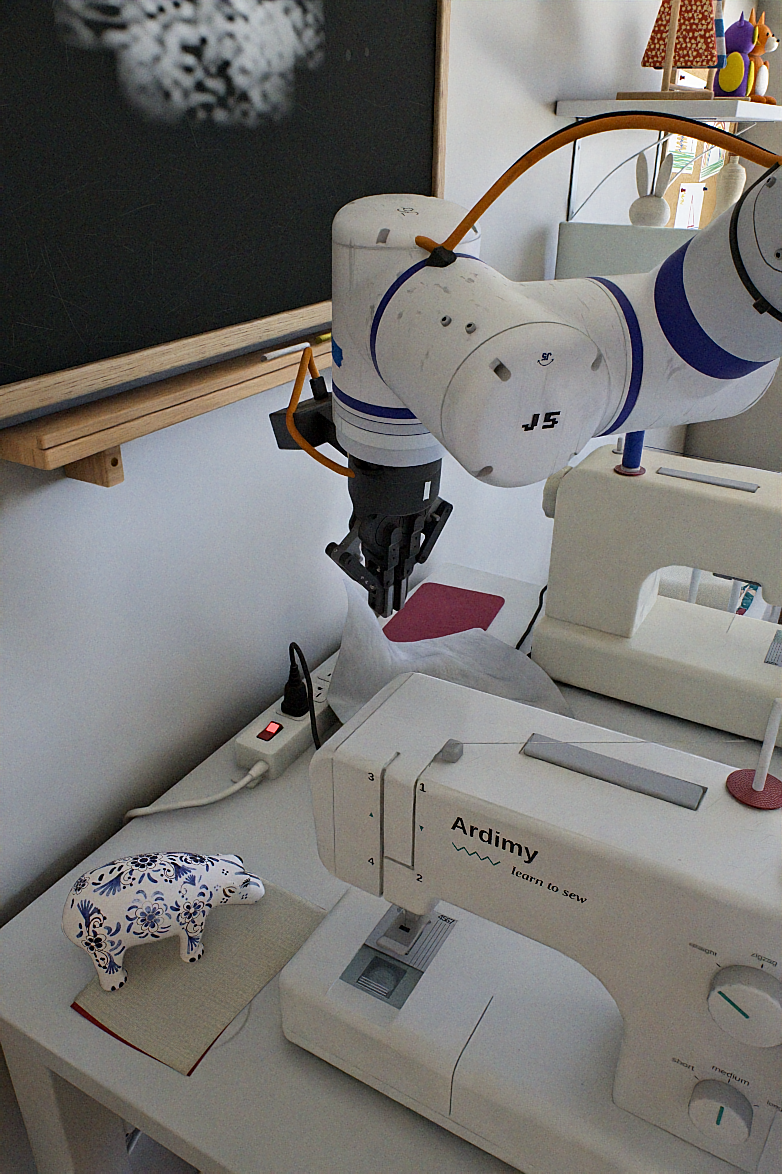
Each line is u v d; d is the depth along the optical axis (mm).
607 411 539
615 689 1054
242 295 851
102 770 866
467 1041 587
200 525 907
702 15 1383
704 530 953
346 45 899
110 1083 640
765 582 942
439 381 499
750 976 448
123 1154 867
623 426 563
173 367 783
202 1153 600
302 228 907
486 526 1603
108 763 871
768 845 474
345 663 1003
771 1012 440
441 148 1095
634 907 477
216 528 931
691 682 1000
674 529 969
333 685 1010
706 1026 484
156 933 700
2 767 756
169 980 716
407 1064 592
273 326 891
